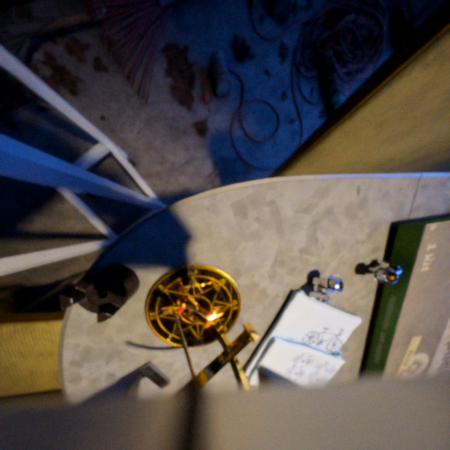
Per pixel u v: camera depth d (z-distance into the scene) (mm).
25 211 720
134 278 141
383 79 158
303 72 772
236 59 709
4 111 580
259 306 186
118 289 123
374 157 255
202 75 702
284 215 159
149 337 170
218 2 646
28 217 728
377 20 674
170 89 695
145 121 710
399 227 183
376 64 770
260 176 873
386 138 214
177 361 186
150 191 613
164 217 139
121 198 330
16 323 430
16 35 514
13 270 296
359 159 265
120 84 660
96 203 763
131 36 627
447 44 122
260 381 61
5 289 733
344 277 198
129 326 162
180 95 702
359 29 757
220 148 797
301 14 708
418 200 186
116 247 138
